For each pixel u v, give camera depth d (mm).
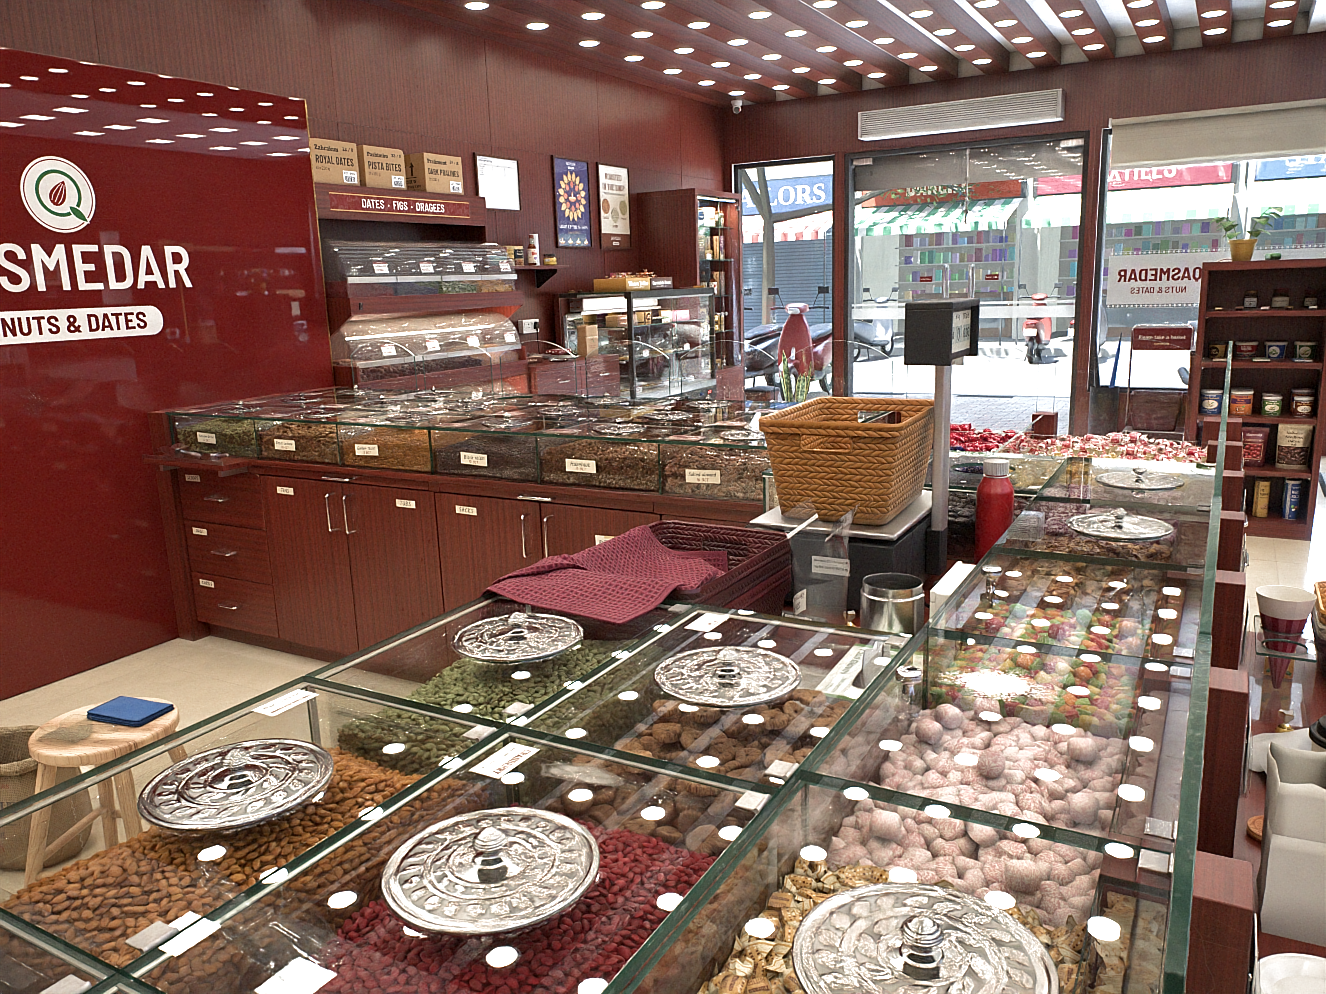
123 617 3827
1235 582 1389
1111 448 2445
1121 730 1141
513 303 5548
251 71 4557
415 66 5444
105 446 3715
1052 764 1061
